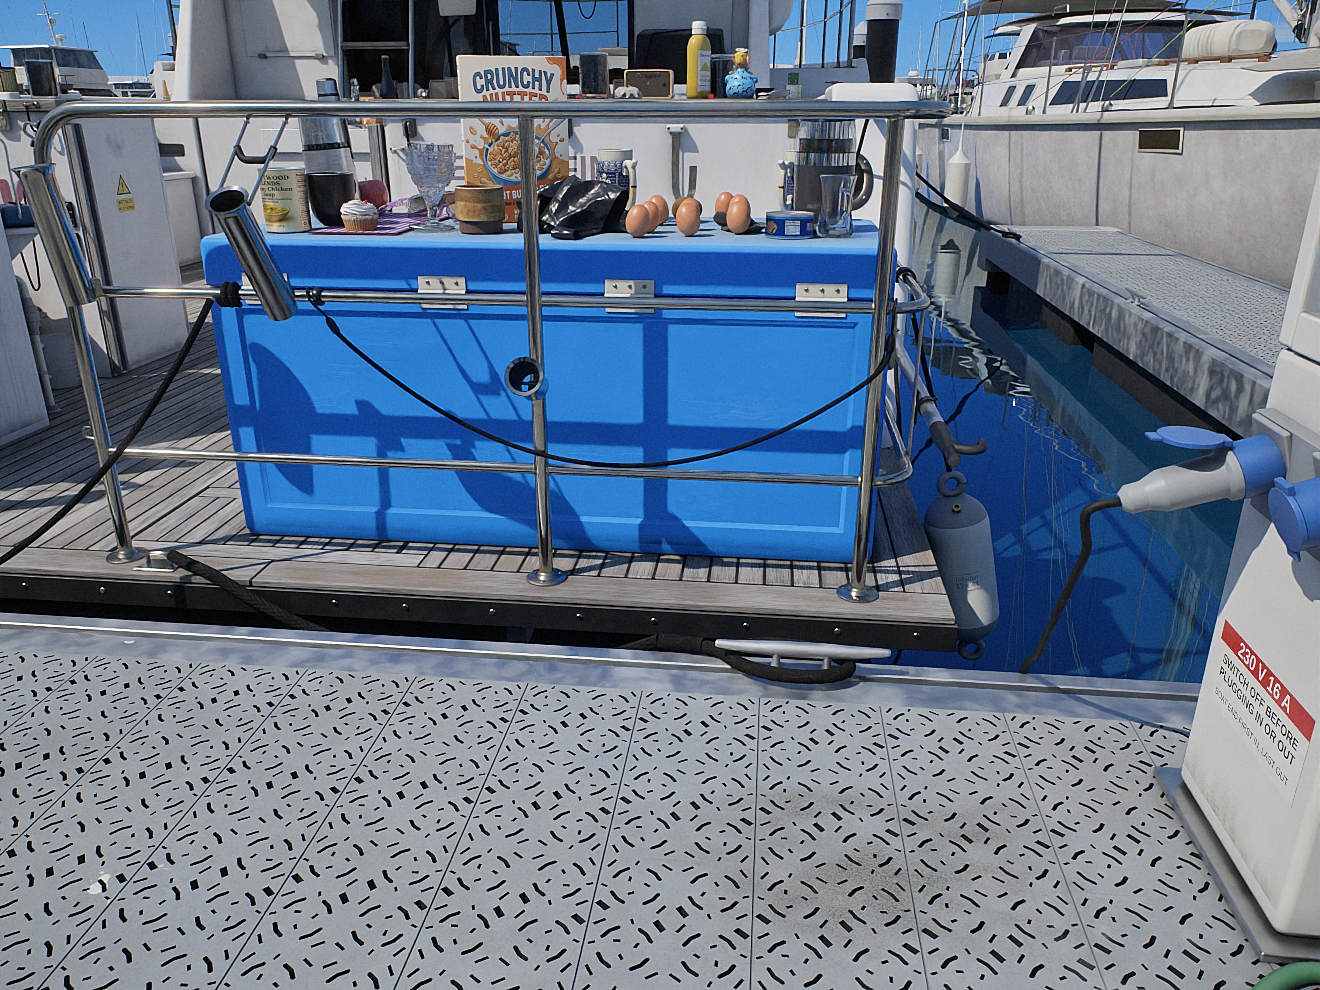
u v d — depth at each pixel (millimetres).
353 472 1868
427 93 2959
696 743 1302
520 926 1009
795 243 1648
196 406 2790
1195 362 3553
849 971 957
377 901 1041
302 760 1268
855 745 1298
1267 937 981
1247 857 1037
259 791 1210
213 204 1426
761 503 1797
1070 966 963
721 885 1063
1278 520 909
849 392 1557
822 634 1657
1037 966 964
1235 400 3238
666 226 1890
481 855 1106
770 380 1712
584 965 964
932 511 1968
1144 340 4043
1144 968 965
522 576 1770
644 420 1765
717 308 1549
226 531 1959
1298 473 949
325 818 1165
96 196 2986
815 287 1638
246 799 1196
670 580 1759
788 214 1717
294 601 1753
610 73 9511
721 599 1687
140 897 1046
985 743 1303
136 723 1344
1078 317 4918
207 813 1172
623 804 1187
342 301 1616
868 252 1613
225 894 1055
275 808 1180
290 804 1187
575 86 3385
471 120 1859
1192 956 977
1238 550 1084
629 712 1369
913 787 1218
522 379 1606
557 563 1821
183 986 945
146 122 3208
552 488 1833
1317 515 862
